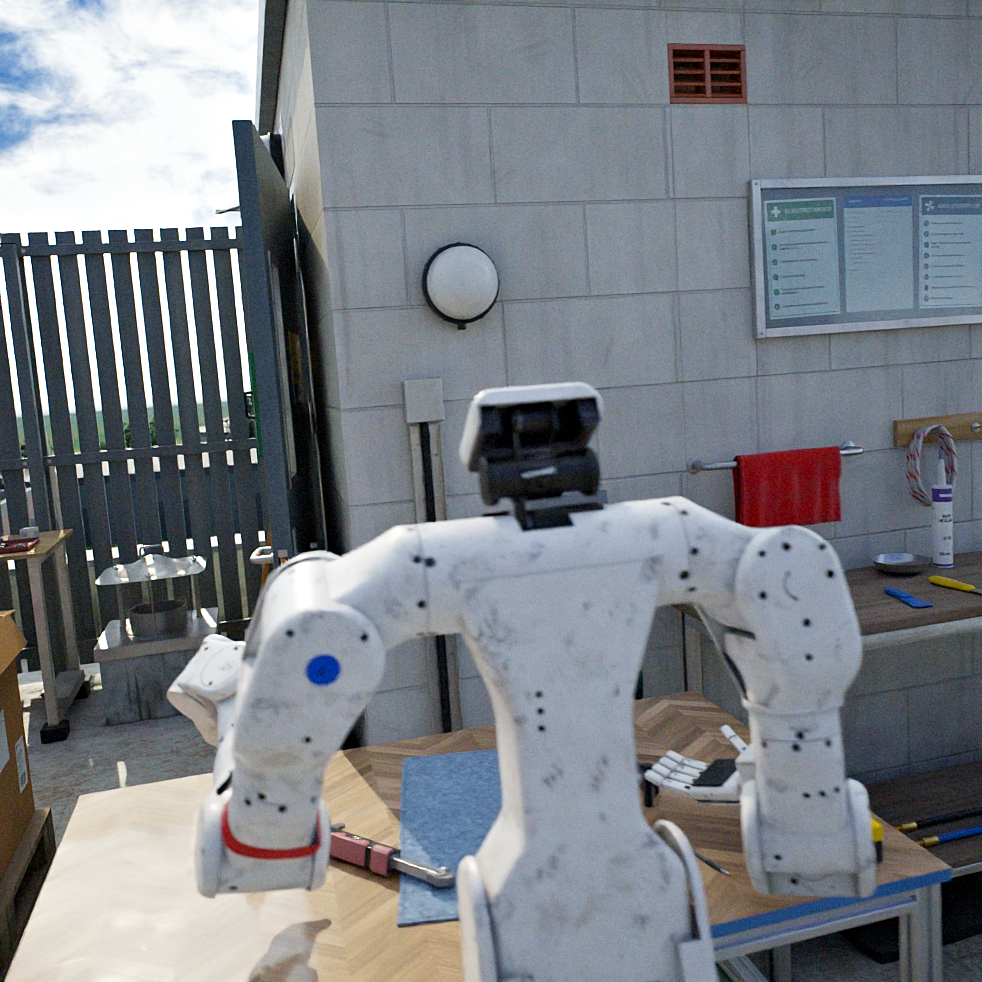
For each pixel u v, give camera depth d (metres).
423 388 2.161
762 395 2.448
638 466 2.375
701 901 0.862
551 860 0.836
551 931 0.835
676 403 2.386
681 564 0.869
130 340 4.607
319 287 2.404
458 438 2.246
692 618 2.316
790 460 2.389
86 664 5.048
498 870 0.851
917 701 2.669
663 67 2.293
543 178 2.240
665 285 2.348
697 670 2.378
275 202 2.521
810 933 1.259
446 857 1.412
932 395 2.585
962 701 2.711
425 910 1.278
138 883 1.408
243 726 0.798
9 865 2.636
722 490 2.444
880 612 2.119
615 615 0.853
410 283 2.181
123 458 4.622
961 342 2.594
